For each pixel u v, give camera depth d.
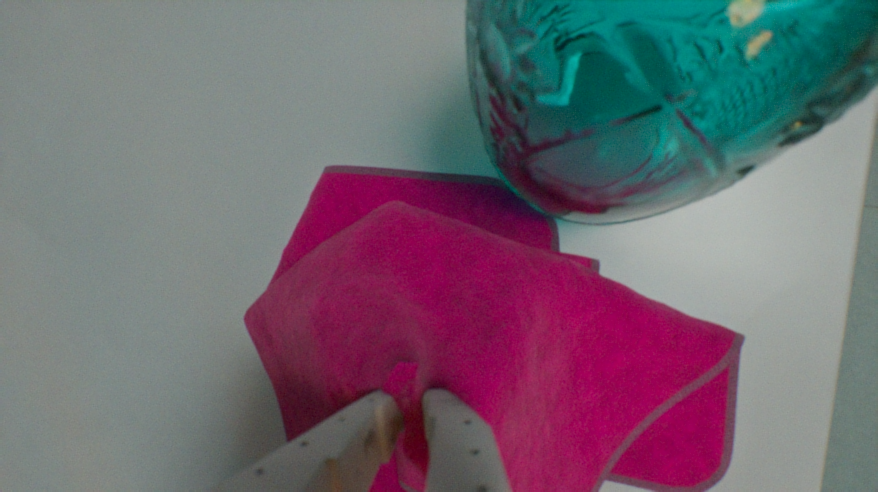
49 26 0.250
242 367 0.215
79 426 0.242
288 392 0.170
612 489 0.172
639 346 0.155
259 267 0.213
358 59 0.201
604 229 0.174
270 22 0.213
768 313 0.159
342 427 0.087
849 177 0.153
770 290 0.159
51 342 0.247
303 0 0.209
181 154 0.226
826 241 0.155
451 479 0.068
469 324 0.134
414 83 0.194
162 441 0.227
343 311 0.133
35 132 0.252
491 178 0.179
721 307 0.163
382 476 0.191
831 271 0.154
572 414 0.152
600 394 0.157
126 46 0.236
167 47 0.229
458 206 0.186
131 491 0.232
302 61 0.209
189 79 0.225
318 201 0.196
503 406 0.120
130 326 0.233
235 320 0.217
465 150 0.188
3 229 0.258
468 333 0.131
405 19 0.196
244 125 0.216
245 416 0.215
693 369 0.154
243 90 0.217
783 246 0.158
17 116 0.256
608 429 0.158
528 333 0.134
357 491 0.083
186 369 0.224
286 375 0.169
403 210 0.168
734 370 0.160
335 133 0.204
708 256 0.164
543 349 0.141
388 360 0.108
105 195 0.238
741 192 0.162
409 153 0.195
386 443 0.096
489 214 0.178
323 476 0.074
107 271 0.238
